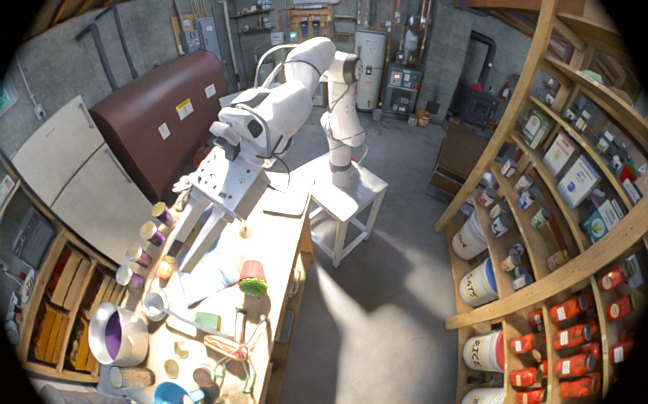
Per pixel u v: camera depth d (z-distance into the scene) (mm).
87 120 593
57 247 530
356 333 1160
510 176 930
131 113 940
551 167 565
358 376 965
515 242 925
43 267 382
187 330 454
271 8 2319
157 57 1402
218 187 276
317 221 1759
